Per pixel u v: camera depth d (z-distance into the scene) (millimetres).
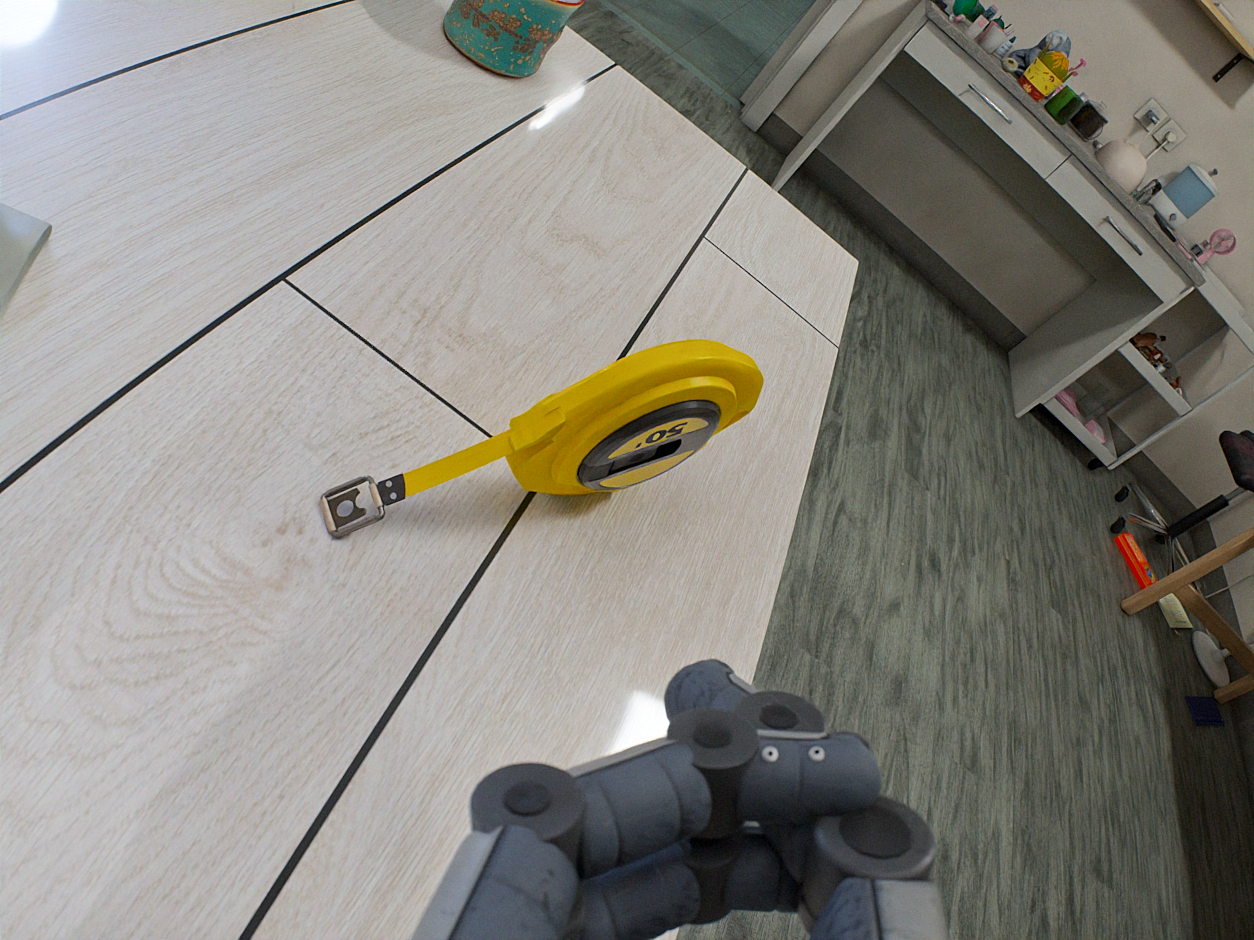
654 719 331
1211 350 2797
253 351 325
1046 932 1432
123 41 383
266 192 379
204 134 378
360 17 517
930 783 1494
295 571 283
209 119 385
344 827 244
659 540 391
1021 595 2090
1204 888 1833
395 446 338
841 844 122
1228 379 2833
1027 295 2952
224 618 260
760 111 2879
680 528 403
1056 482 2661
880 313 2598
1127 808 1826
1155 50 2291
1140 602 2371
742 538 424
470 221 452
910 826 125
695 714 140
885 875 116
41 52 347
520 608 327
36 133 321
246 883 219
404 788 261
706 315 530
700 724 136
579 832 116
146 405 285
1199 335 2783
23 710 210
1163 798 1950
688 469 432
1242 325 2360
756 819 131
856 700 1513
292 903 222
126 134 350
